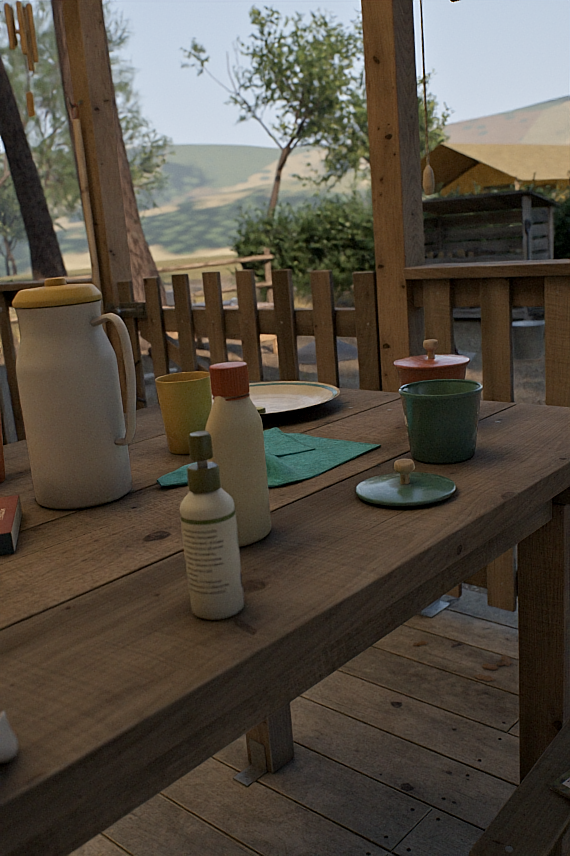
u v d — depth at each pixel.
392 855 1.362
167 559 0.734
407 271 1.968
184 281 2.548
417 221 2.006
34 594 0.681
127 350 0.870
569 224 8.498
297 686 0.703
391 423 1.166
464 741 1.647
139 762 0.491
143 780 0.582
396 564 0.683
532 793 0.820
